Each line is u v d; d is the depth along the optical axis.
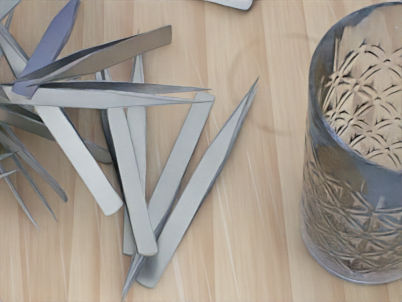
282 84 0.516
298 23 0.537
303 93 0.513
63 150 0.456
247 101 0.496
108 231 0.470
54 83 0.451
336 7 0.543
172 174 0.477
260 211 0.477
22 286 0.454
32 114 0.463
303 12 0.541
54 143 0.494
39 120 0.466
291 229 0.473
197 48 0.526
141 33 0.503
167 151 0.493
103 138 0.496
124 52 0.487
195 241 0.468
